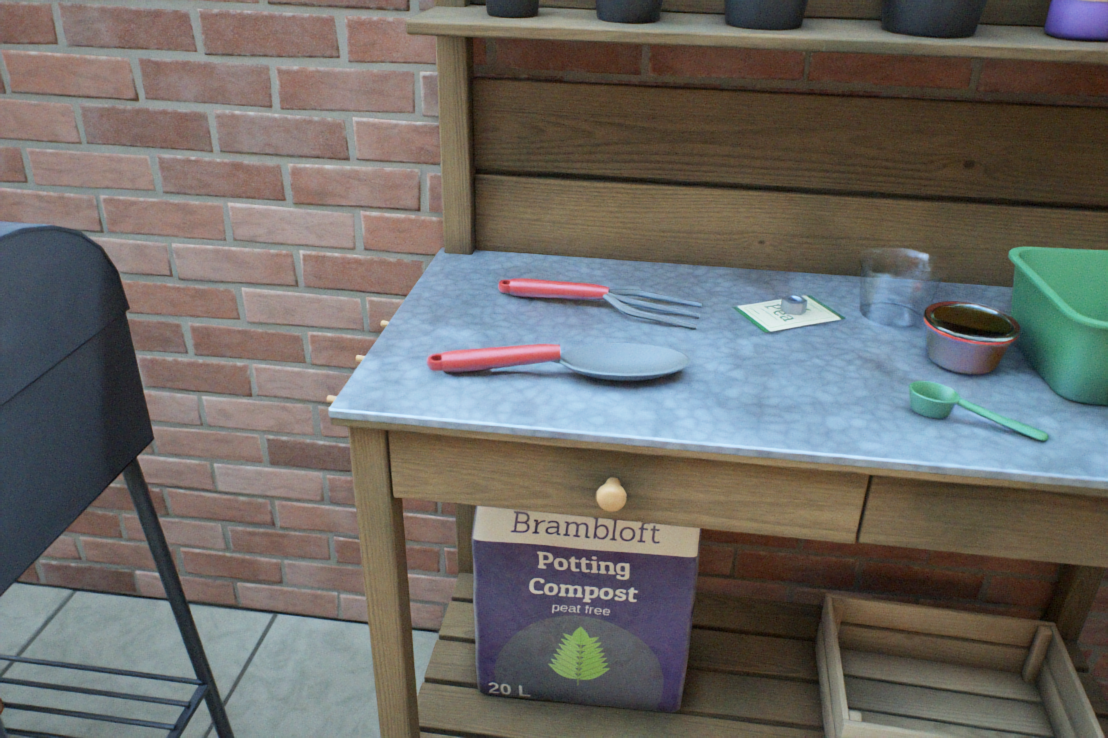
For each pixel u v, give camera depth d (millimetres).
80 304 1085
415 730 1271
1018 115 1209
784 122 1254
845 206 1298
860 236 1315
